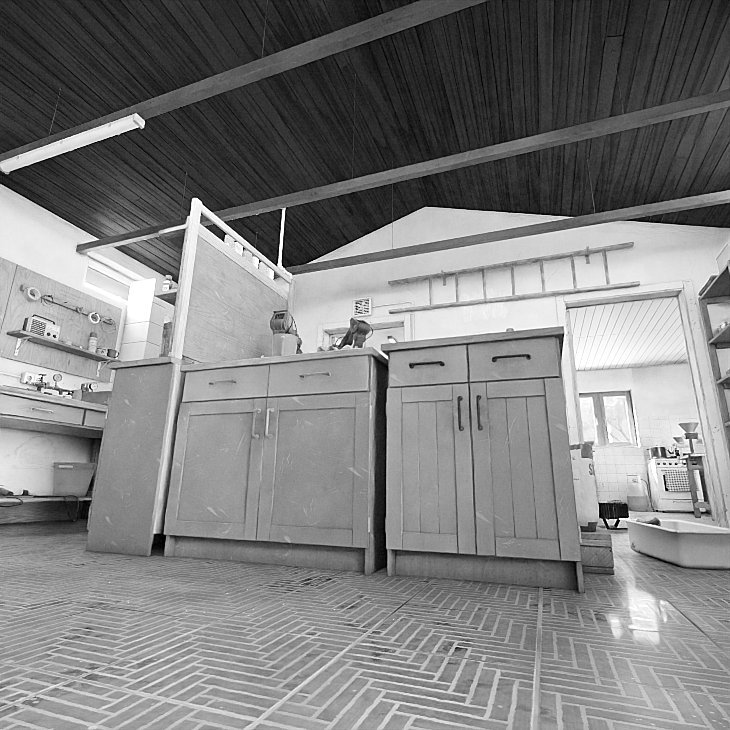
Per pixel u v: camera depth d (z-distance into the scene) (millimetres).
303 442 1842
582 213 4449
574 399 4103
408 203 5076
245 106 3519
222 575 1573
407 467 1673
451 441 1641
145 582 1440
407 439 1701
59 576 1510
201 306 2457
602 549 1738
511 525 1499
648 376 8110
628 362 7956
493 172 4254
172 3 2785
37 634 931
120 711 622
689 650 902
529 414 1570
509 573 1511
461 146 4037
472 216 4957
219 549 1910
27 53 2821
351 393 1815
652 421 7908
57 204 3875
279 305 3226
